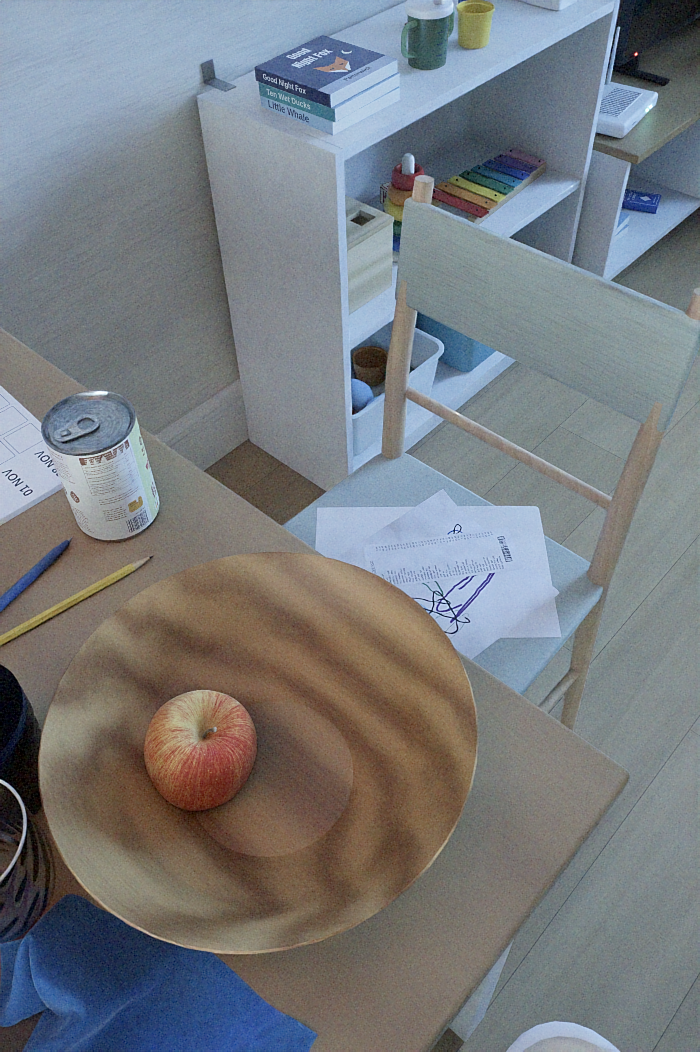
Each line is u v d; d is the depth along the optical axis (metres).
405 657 0.626
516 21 1.529
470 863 0.586
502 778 0.625
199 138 1.447
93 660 0.608
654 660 1.539
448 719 0.582
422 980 0.541
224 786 0.571
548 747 0.639
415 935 0.558
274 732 0.646
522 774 0.626
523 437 1.913
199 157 1.467
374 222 1.493
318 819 0.603
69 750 0.572
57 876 0.588
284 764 0.630
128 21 1.250
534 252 0.918
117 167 1.358
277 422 1.795
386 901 0.489
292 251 1.431
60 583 0.750
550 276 0.914
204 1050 0.516
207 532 0.783
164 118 1.377
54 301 1.395
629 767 1.410
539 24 1.518
